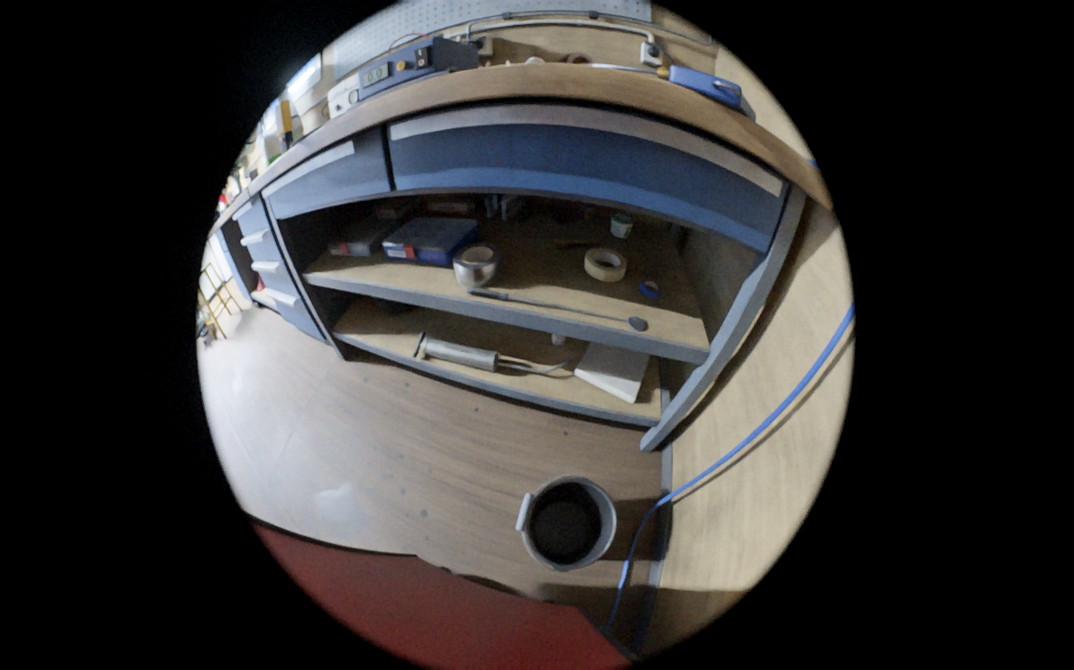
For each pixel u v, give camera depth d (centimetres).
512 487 70.8
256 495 47.5
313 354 103.5
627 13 34.9
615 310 53.1
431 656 7.7
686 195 26.9
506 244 71.9
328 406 85.0
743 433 36.4
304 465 65.3
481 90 21.1
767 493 22.7
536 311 52.8
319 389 90.1
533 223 81.9
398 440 79.2
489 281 58.0
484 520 63.4
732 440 39.7
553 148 28.6
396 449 76.9
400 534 57.1
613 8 34.9
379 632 7.8
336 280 64.4
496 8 42.3
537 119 23.8
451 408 89.1
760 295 30.8
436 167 33.9
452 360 77.9
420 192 39.6
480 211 90.4
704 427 54.0
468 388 95.0
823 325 18.2
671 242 77.5
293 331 114.8
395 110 23.6
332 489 62.3
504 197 79.1
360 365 100.5
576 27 45.4
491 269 56.4
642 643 27.8
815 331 20.2
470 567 52.9
